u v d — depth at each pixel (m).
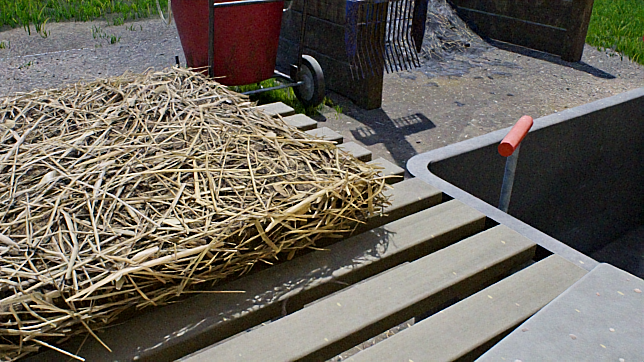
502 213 0.621
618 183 1.064
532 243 0.532
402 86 3.005
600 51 3.742
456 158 0.766
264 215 0.454
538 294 0.464
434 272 0.489
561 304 0.360
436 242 0.547
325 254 0.511
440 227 0.555
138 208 0.460
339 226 0.521
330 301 0.453
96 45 3.647
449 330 0.424
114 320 0.446
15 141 0.583
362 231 0.574
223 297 0.455
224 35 2.343
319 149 0.558
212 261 0.433
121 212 0.453
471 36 3.814
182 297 0.476
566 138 0.907
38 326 0.350
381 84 2.643
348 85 2.763
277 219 0.459
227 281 0.497
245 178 0.512
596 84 3.084
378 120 2.549
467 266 0.498
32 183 0.497
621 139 1.012
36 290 0.378
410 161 0.739
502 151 0.636
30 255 0.405
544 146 0.879
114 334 0.416
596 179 1.010
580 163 0.959
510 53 3.663
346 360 0.396
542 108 2.722
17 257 0.398
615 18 4.628
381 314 0.439
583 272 0.492
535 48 3.692
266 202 0.482
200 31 2.350
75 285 0.379
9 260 0.402
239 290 0.463
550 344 0.328
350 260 0.503
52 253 0.395
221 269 0.456
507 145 0.630
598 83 3.101
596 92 2.959
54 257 0.404
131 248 0.409
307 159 0.560
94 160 0.497
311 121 0.807
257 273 0.484
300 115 0.829
